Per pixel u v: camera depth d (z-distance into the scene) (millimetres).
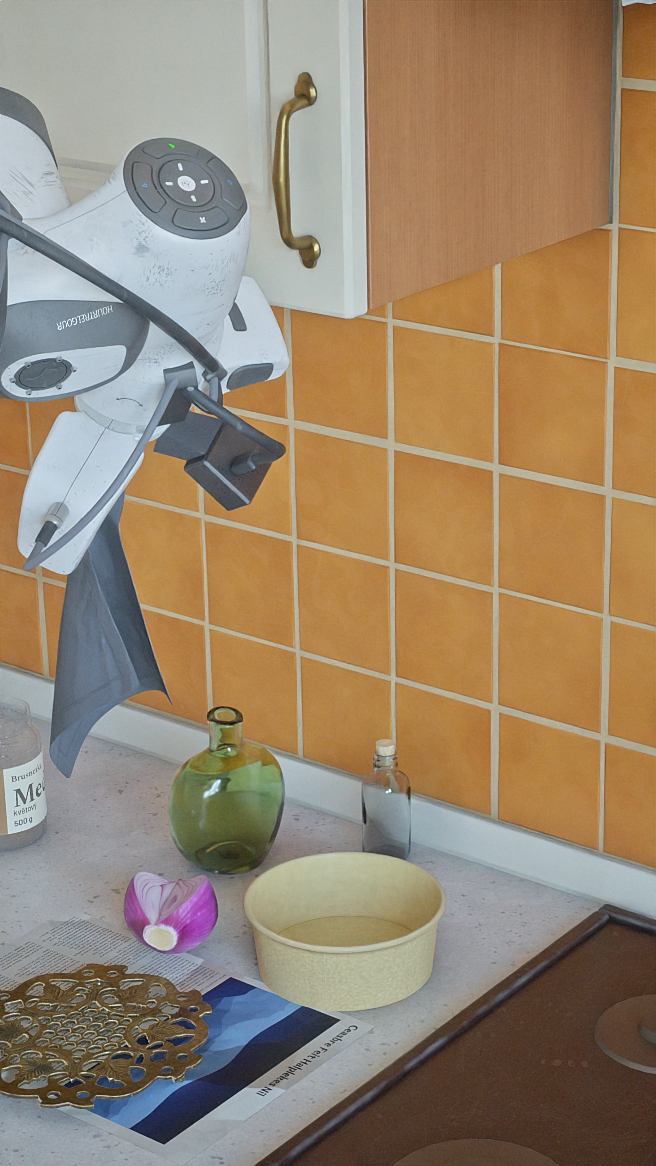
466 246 1589
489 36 1560
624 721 1853
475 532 1887
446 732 1968
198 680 2128
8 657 2277
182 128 1544
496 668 1916
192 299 1323
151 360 1375
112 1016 1754
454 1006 1758
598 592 1831
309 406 1952
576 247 1749
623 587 1815
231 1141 1606
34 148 1337
